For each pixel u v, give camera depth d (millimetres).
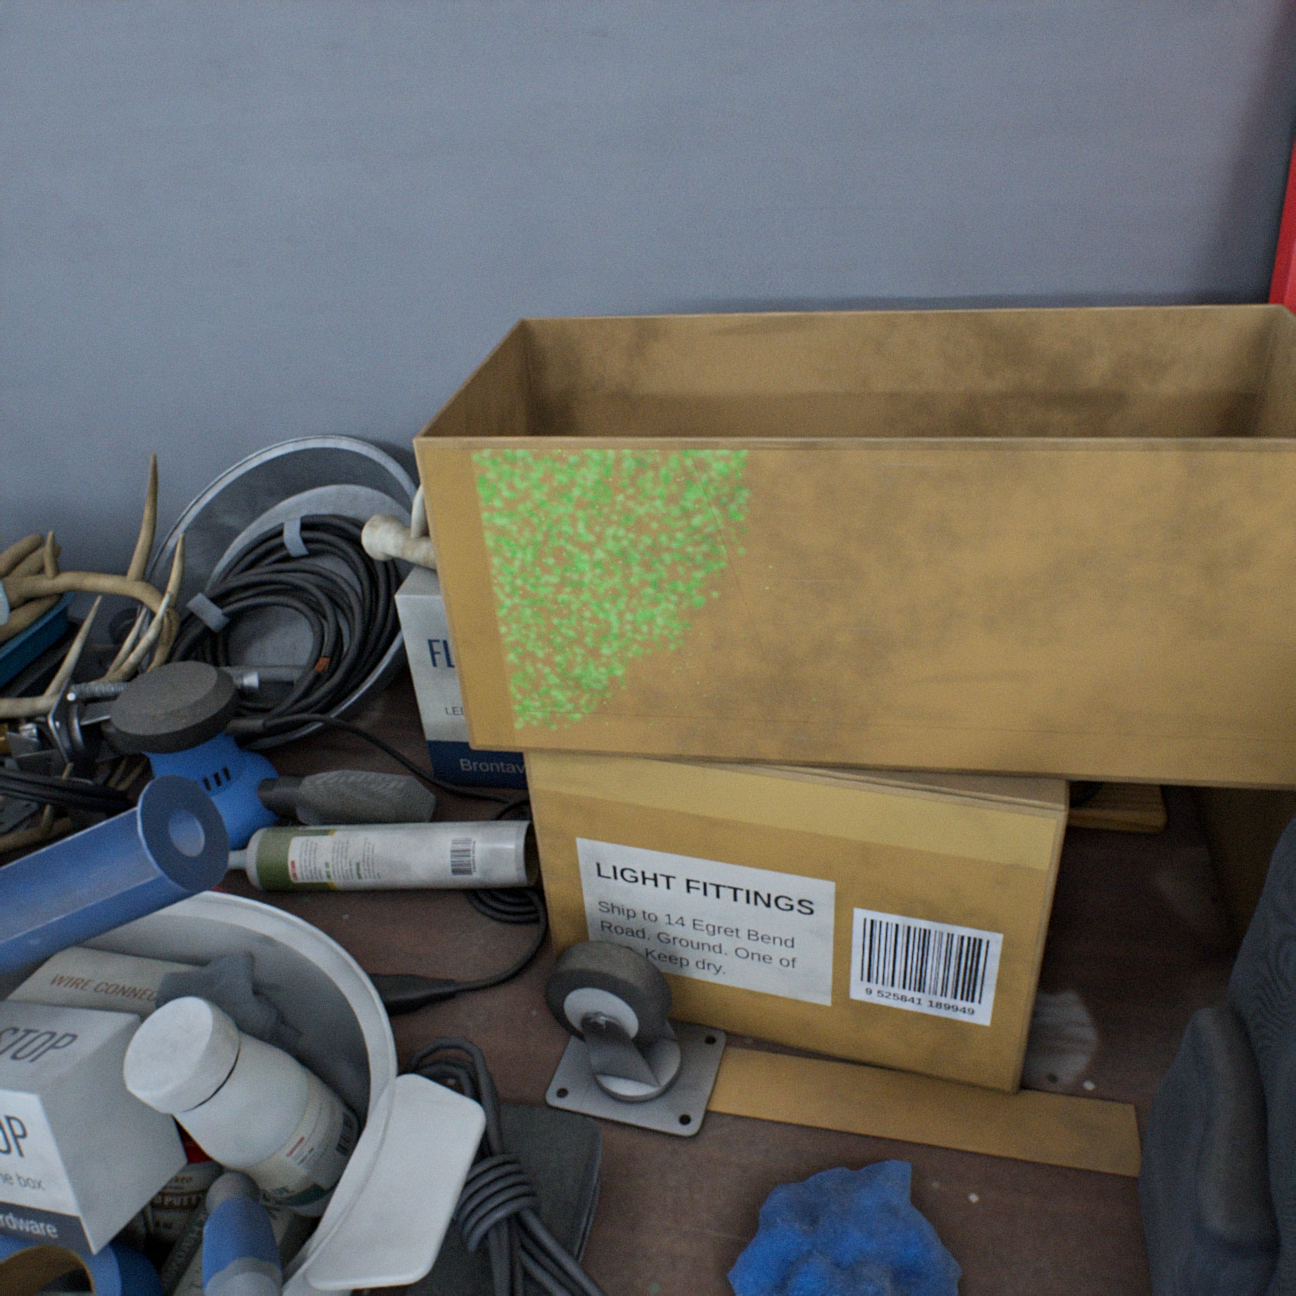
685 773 627
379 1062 553
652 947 713
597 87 882
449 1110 519
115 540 1246
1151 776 566
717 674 577
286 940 628
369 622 1033
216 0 910
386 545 919
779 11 825
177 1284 536
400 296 1014
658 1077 694
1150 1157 575
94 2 933
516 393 685
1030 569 517
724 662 572
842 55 832
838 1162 656
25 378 1155
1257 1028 512
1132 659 533
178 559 1018
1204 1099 502
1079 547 507
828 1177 624
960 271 895
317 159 963
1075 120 820
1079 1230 612
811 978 682
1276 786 558
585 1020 675
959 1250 607
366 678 1041
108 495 1214
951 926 625
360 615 1007
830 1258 577
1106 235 857
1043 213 859
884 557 526
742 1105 690
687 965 711
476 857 824
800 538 528
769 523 526
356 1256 464
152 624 999
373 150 948
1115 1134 656
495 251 972
